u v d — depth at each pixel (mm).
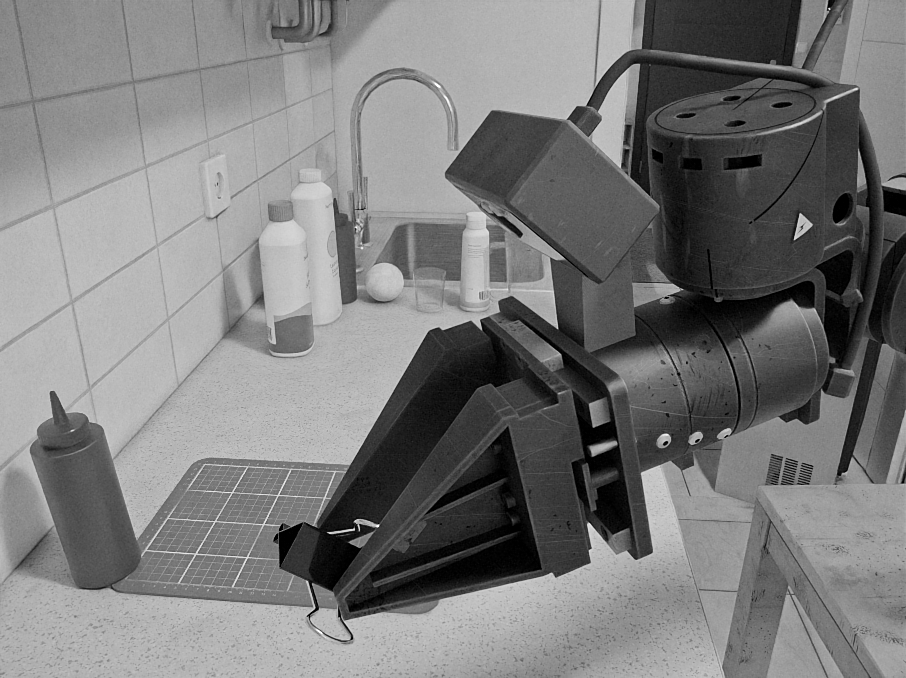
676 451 286
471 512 273
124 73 857
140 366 923
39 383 722
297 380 1056
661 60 268
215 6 1106
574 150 229
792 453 2173
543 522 256
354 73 1818
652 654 606
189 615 644
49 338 735
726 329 283
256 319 1263
